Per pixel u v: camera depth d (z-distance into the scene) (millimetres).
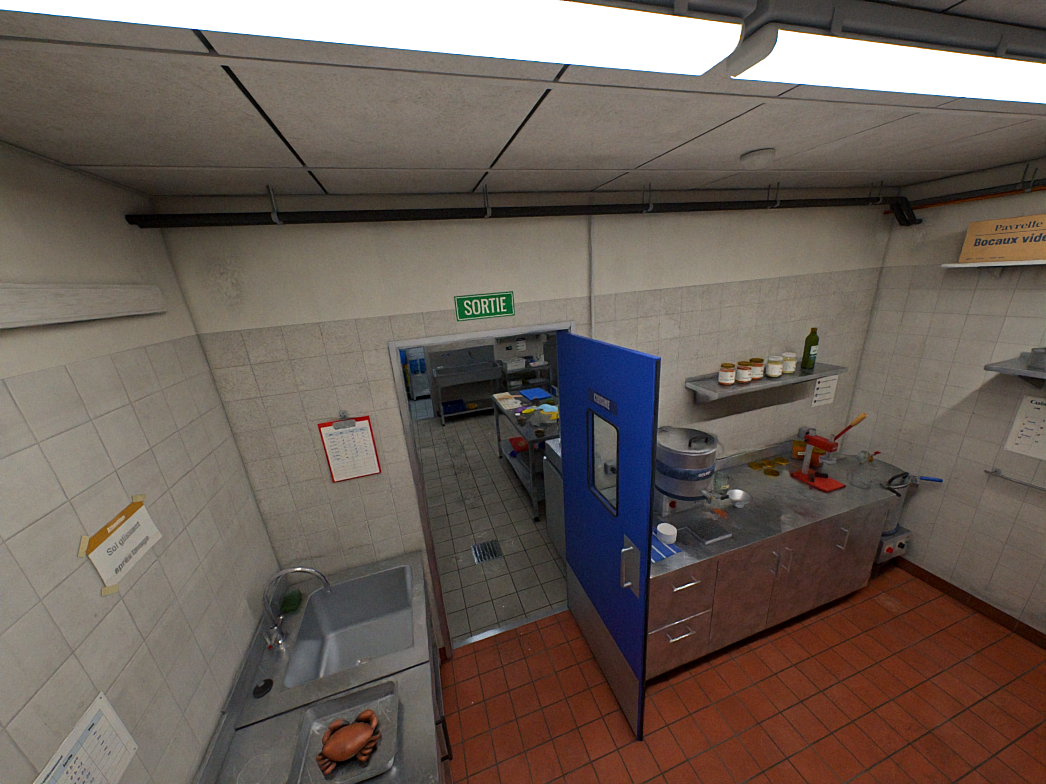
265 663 1490
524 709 2028
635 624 1668
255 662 1465
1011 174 1972
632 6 480
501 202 1681
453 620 2593
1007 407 2114
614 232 1887
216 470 1444
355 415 1747
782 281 2316
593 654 2273
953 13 633
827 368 2365
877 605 2468
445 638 2278
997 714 1861
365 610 1948
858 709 1919
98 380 982
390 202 1547
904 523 2666
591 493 1903
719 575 1928
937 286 2306
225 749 1203
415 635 1556
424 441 5587
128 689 922
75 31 518
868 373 2726
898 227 2437
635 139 1113
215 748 1158
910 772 1679
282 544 1814
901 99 979
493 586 2852
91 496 907
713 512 2165
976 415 2235
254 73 641
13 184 849
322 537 1867
